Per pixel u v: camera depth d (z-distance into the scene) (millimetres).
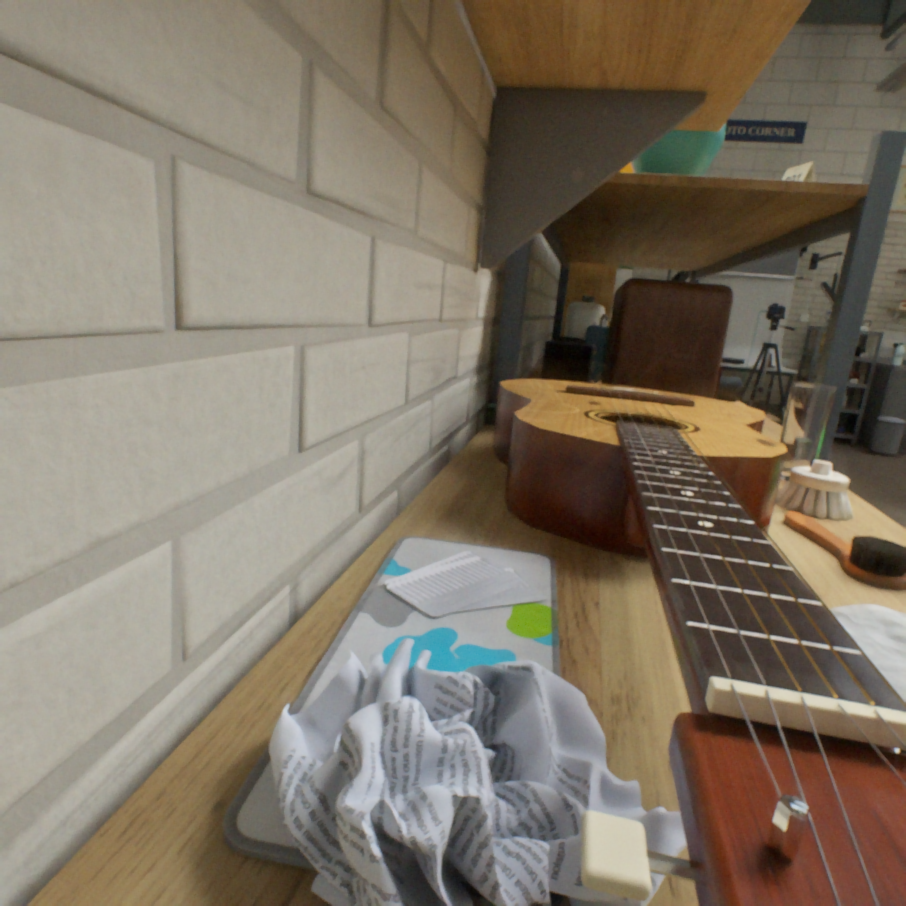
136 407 230
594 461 509
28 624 194
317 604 387
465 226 736
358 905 189
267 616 358
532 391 768
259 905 196
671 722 304
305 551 401
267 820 224
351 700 269
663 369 1066
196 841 216
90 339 206
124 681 241
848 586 489
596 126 761
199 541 281
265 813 227
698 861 129
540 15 575
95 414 211
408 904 185
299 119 321
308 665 323
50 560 201
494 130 787
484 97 733
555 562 484
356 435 469
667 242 1627
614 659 355
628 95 746
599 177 773
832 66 6445
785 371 6424
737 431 610
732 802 137
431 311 626
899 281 6746
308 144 333
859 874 121
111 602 228
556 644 359
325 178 352
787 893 116
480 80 700
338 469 439
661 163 1049
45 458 193
